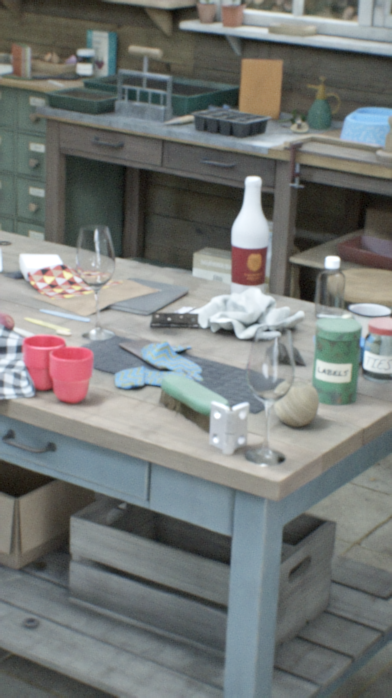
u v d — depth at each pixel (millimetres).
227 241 5647
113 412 2679
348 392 2759
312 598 3096
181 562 2959
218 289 3434
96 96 5240
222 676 2899
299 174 4724
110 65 5642
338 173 4664
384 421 2730
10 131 5591
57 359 2670
